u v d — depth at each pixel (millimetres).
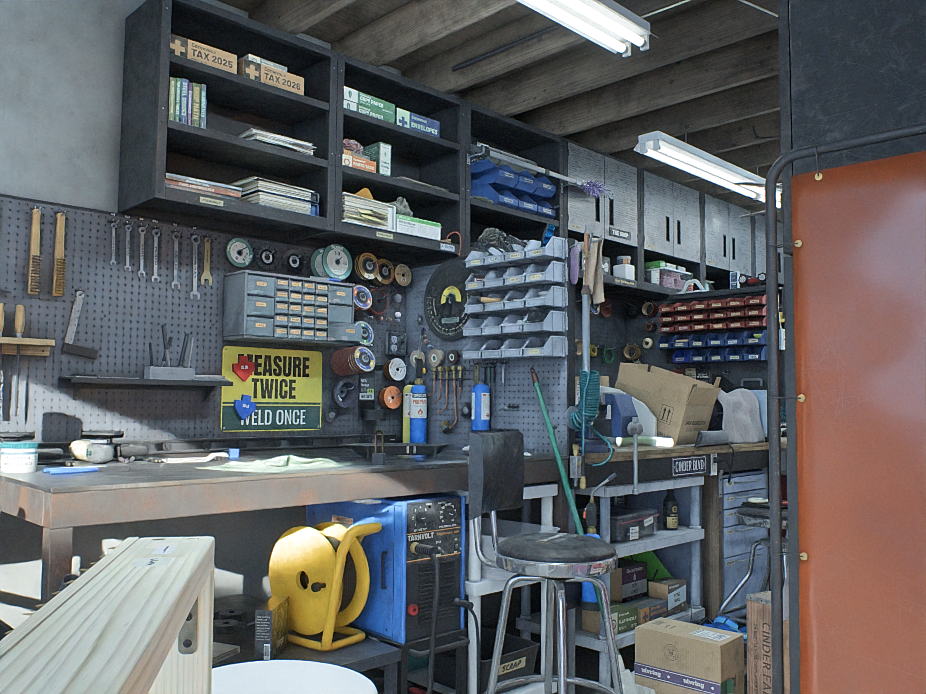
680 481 3610
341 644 2408
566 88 3587
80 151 2750
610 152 4415
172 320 2938
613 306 4906
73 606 557
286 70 3069
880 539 1197
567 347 3039
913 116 1402
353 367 3322
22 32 2633
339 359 3368
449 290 3505
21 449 2087
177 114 2710
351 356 3313
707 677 2827
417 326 3667
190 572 674
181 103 2721
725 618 3387
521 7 3174
